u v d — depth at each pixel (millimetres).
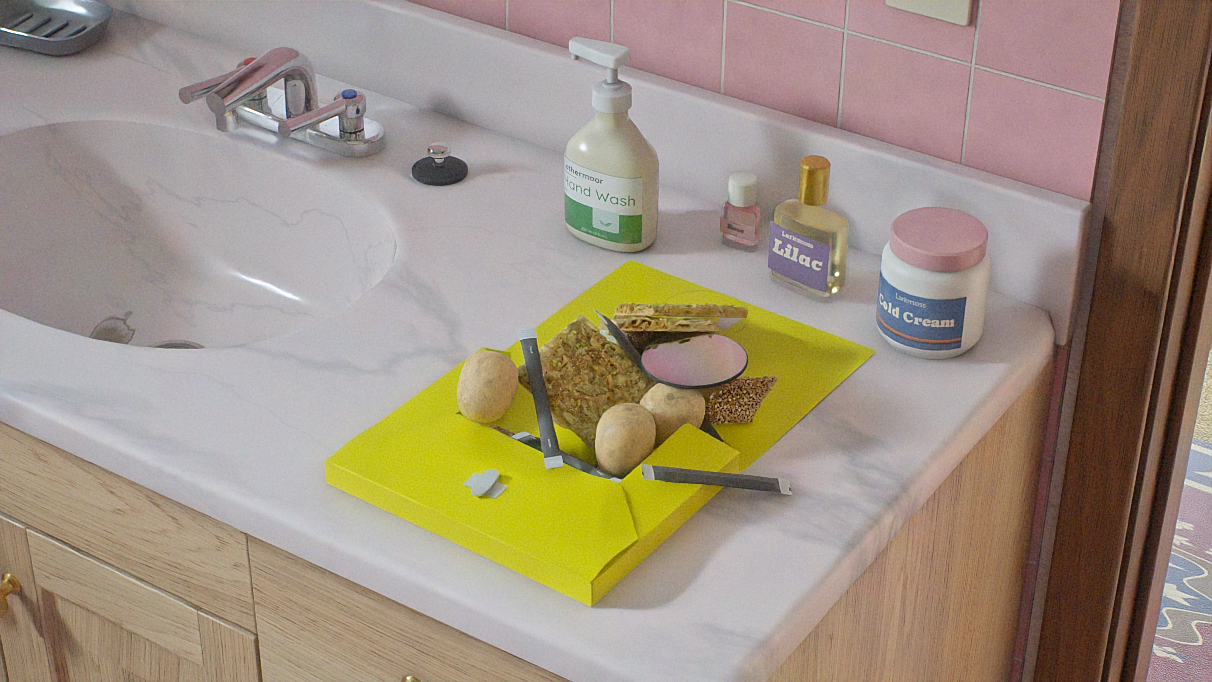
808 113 1728
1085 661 1824
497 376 1448
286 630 1537
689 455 1455
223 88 1793
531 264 1710
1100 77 1568
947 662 1708
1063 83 1587
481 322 1639
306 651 1535
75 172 1939
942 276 1558
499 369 1450
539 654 1348
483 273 1699
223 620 1582
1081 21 1556
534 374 1471
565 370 1491
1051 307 1656
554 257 1720
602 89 1672
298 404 1547
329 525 1430
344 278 1860
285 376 1576
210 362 1591
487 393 1446
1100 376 1681
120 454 1506
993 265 1668
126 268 1958
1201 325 1673
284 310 1902
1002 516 1711
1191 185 1575
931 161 1668
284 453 1497
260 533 1456
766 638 1338
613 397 1492
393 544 1414
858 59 1678
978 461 1613
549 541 1381
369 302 1662
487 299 1666
